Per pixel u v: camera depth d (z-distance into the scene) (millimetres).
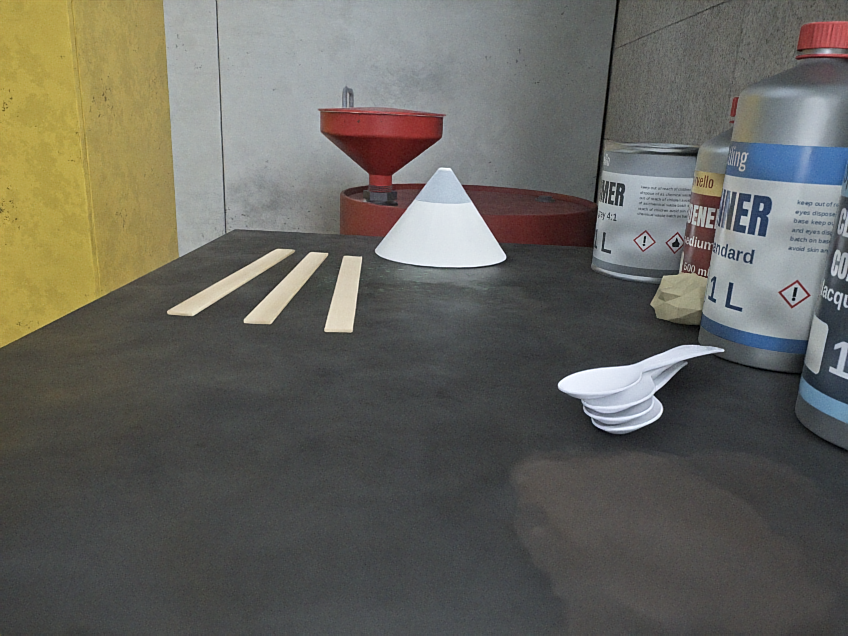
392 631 211
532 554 252
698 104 1138
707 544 263
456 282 658
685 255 592
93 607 216
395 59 1812
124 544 247
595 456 328
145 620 212
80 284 1521
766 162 429
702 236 571
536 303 596
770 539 268
